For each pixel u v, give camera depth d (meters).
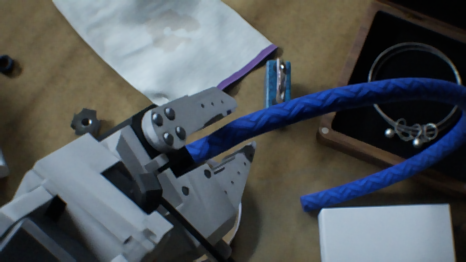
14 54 0.699
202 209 0.405
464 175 0.669
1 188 0.668
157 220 0.366
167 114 0.408
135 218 0.370
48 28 0.706
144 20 0.703
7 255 0.339
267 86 0.657
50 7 0.711
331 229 0.633
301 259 0.660
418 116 0.689
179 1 0.702
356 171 0.680
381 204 0.674
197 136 0.684
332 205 0.672
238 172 0.452
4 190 0.668
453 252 0.631
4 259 0.339
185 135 0.410
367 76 0.697
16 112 0.685
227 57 0.700
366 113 0.689
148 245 0.362
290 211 0.670
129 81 0.686
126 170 0.394
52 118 0.685
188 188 0.404
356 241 0.632
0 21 0.706
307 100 0.459
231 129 0.463
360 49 0.686
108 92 0.692
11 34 0.703
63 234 0.354
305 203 0.659
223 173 0.440
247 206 0.670
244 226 0.666
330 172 0.679
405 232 0.634
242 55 0.701
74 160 0.378
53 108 0.687
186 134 0.413
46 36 0.704
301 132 0.688
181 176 0.403
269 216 0.668
